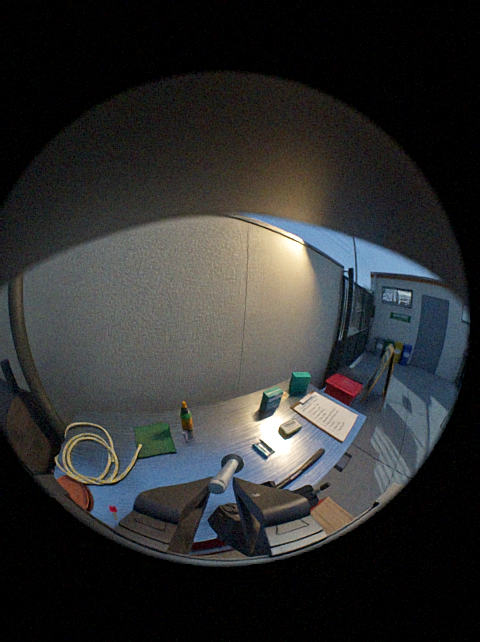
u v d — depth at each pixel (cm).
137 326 68.9
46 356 42.1
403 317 178.5
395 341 196.8
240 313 91.8
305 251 107.9
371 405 103.1
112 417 38.4
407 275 146.0
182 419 40.5
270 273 95.8
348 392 87.7
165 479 20.4
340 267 141.9
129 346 68.5
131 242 59.2
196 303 79.7
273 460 28.7
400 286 181.2
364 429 73.4
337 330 153.2
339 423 36.3
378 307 266.3
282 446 34.0
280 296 103.0
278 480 20.6
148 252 64.2
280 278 100.3
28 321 32.0
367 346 298.1
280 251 96.4
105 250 53.9
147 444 31.5
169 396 82.6
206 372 90.0
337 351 163.1
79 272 49.3
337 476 38.1
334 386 103.2
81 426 26.0
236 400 62.3
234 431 43.3
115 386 67.1
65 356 50.3
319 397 57.0
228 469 7.0
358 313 188.9
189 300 77.8
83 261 49.2
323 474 17.3
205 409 55.3
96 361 60.7
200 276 77.7
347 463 44.9
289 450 31.6
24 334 14.2
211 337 86.9
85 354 57.1
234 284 86.6
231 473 6.6
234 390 102.4
